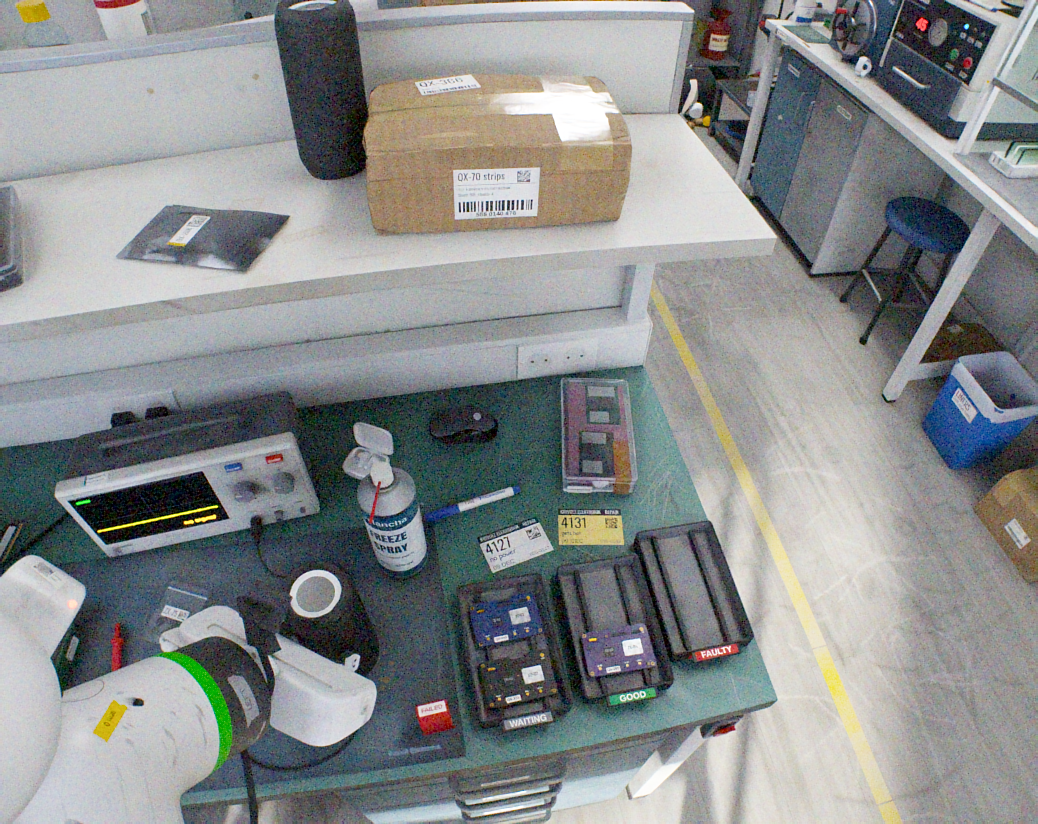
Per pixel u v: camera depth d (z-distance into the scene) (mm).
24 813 338
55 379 901
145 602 773
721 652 740
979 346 2108
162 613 758
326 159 640
